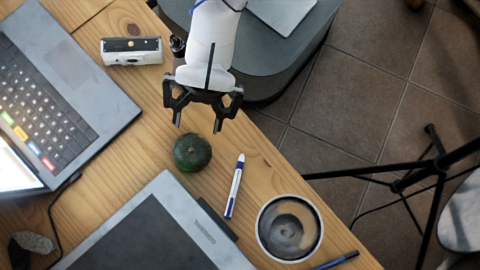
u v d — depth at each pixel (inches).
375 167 62.57
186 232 43.29
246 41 67.95
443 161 54.83
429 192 77.51
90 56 47.66
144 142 46.91
